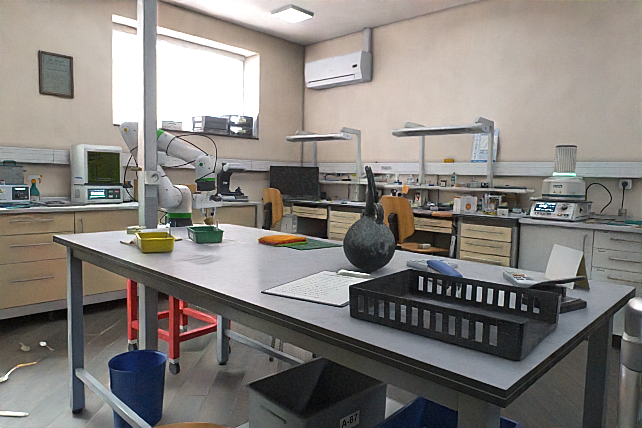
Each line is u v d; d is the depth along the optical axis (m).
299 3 4.274
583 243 3.067
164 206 2.440
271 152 5.403
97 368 2.517
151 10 2.249
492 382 0.648
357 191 4.966
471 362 0.718
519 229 3.428
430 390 0.771
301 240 1.897
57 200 3.748
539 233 3.298
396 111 4.762
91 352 2.736
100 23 3.936
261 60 5.201
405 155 4.706
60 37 3.724
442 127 3.897
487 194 3.959
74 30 3.795
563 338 0.840
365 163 4.996
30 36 3.574
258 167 5.205
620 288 1.256
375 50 4.918
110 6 3.985
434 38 4.426
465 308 1.006
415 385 0.791
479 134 4.139
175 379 2.407
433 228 3.777
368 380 1.606
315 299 1.046
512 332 0.724
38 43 3.616
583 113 3.561
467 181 4.247
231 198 4.438
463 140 4.259
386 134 4.861
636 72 3.314
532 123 3.827
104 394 1.792
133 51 4.386
